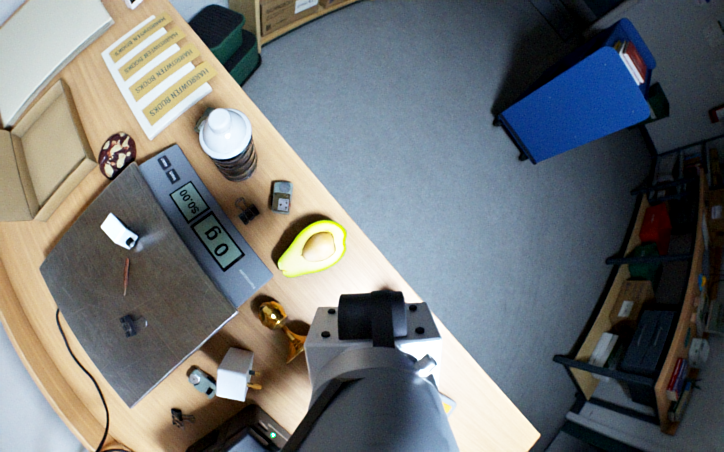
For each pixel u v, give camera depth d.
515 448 0.556
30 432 0.174
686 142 2.045
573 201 1.915
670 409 0.866
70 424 0.259
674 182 1.719
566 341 1.758
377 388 0.122
